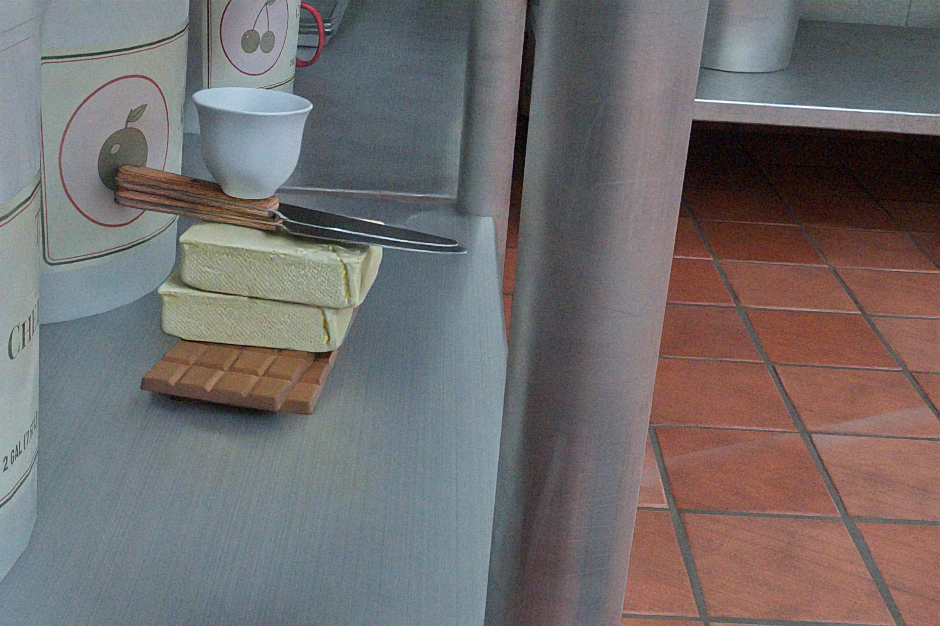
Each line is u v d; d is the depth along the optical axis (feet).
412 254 3.000
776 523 3.760
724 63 5.872
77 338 2.478
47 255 2.456
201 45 3.969
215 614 1.737
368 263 2.367
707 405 4.410
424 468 2.122
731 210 6.354
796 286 5.478
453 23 5.986
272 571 1.835
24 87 1.555
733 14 5.773
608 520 1.177
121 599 1.753
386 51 5.359
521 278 1.125
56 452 2.091
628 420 1.140
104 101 2.391
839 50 6.510
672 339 4.900
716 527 3.717
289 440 2.176
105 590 1.769
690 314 5.131
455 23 5.989
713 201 6.466
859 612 3.386
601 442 1.138
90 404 2.244
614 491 1.165
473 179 3.240
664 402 4.409
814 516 3.814
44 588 1.764
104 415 2.212
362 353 2.501
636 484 1.189
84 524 1.910
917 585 3.521
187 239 2.319
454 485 2.080
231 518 1.950
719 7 5.778
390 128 4.308
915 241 6.127
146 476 2.043
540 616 1.216
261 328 2.372
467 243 3.090
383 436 2.210
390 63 5.167
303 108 2.347
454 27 5.904
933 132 5.455
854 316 5.219
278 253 2.303
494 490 2.074
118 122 2.435
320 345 2.376
